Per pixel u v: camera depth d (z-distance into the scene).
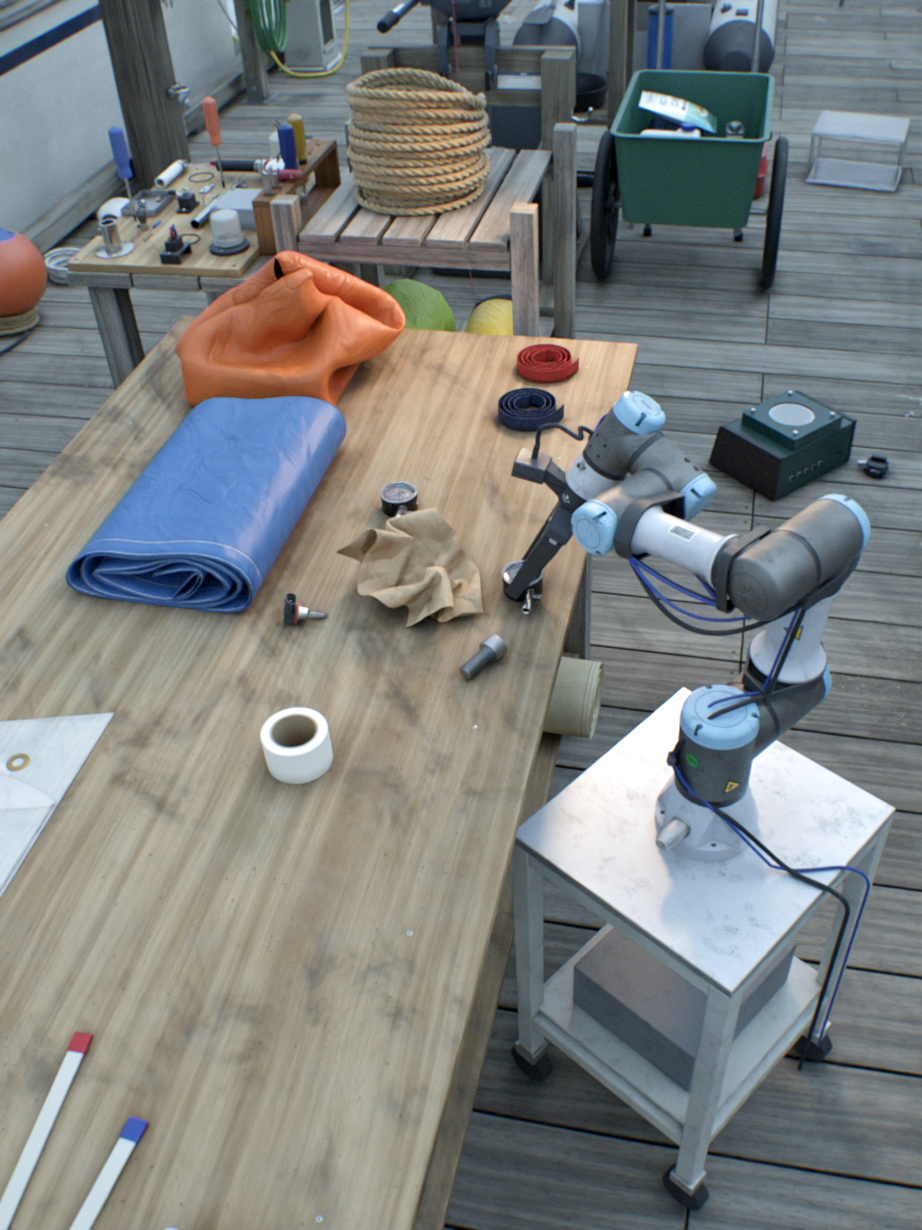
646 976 1.653
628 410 1.387
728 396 3.468
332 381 2.035
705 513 3.028
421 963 1.167
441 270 4.177
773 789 1.508
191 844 1.296
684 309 3.911
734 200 3.600
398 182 2.172
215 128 2.468
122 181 4.948
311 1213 0.980
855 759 2.365
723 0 5.982
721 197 3.602
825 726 2.438
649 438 1.395
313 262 1.979
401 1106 1.052
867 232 4.342
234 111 5.824
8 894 1.252
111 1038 1.116
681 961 1.333
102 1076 1.085
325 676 1.494
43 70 4.894
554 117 3.635
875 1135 1.771
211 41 6.360
